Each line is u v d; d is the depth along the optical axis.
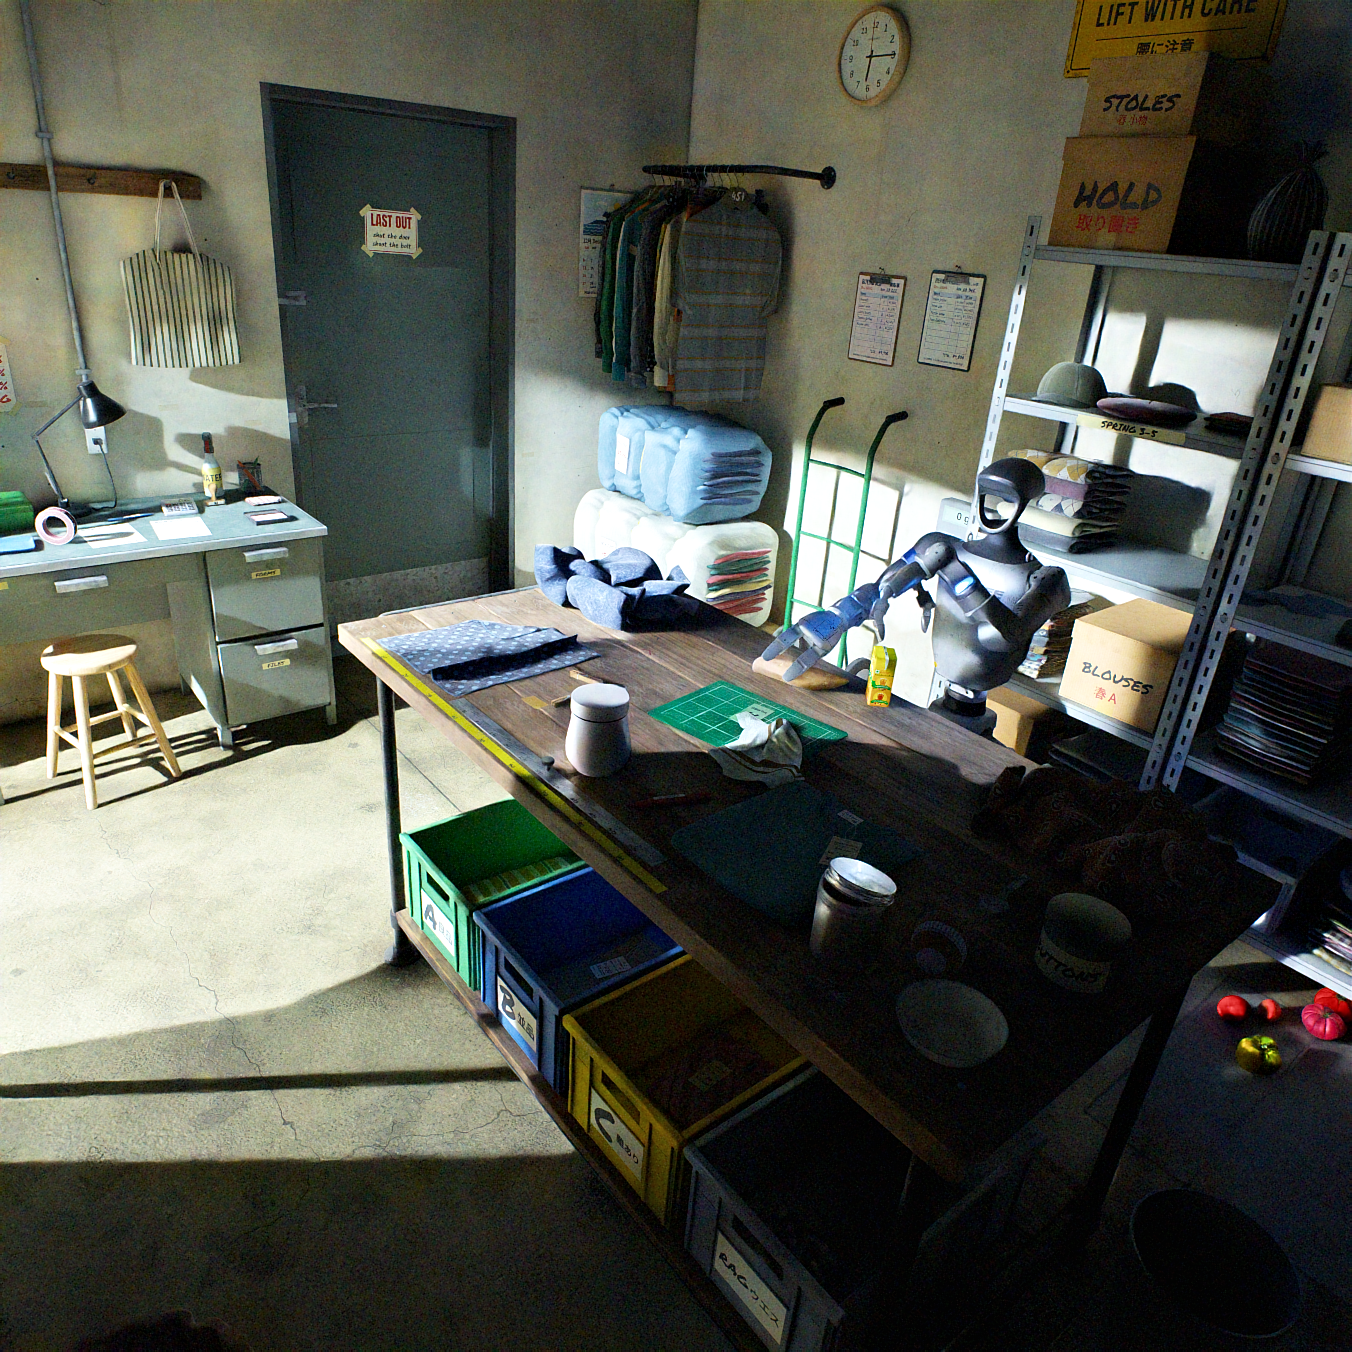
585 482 4.426
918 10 3.145
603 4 3.644
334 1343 1.550
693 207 3.471
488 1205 1.796
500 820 2.344
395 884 2.283
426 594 4.290
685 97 4.010
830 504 3.922
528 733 1.656
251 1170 1.823
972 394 3.306
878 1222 1.625
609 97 3.801
